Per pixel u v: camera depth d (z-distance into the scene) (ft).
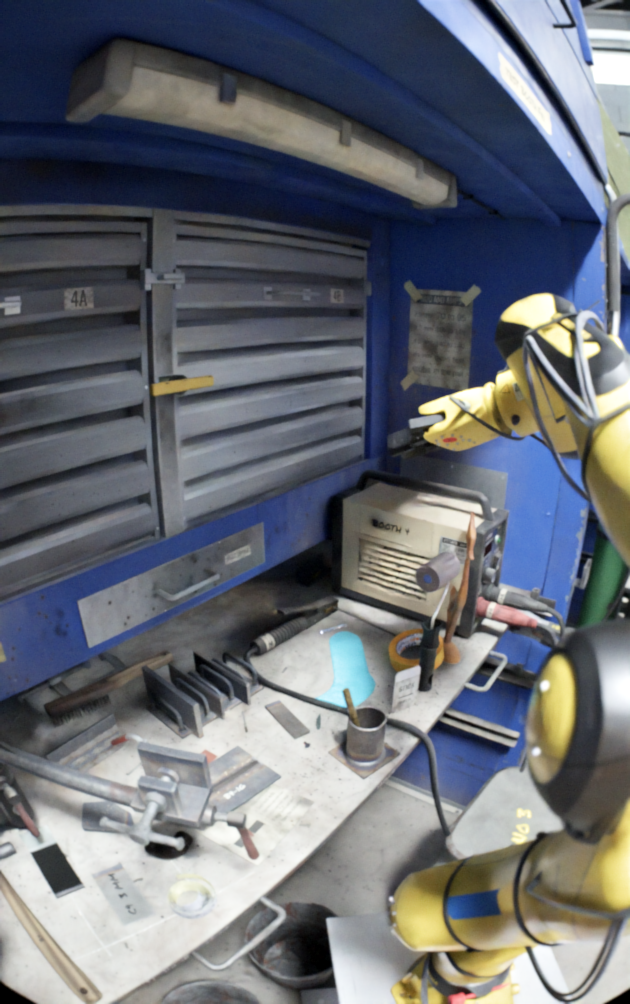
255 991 2.915
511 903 0.911
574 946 3.009
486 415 2.139
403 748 2.630
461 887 1.139
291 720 2.832
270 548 3.674
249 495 3.494
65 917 1.407
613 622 0.761
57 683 2.939
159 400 2.718
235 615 3.968
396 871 4.401
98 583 2.584
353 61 1.169
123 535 2.735
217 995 2.585
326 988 2.981
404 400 4.495
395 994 1.529
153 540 2.910
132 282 2.460
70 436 2.380
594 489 1.100
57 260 2.085
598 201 2.844
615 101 11.478
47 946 1.176
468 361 4.046
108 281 2.351
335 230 3.554
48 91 1.149
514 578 4.242
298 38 0.986
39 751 2.390
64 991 1.018
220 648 3.546
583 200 2.591
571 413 1.210
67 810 2.029
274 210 3.044
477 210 3.409
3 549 2.278
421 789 5.465
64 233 2.107
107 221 2.232
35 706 2.751
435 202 2.515
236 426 3.460
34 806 1.998
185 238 2.651
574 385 1.172
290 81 1.386
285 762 2.539
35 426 2.238
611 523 0.997
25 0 0.591
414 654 3.487
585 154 2.470
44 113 1.318
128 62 0.961
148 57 1.007
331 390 3.982
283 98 1.435
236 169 2.299
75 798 2.119
